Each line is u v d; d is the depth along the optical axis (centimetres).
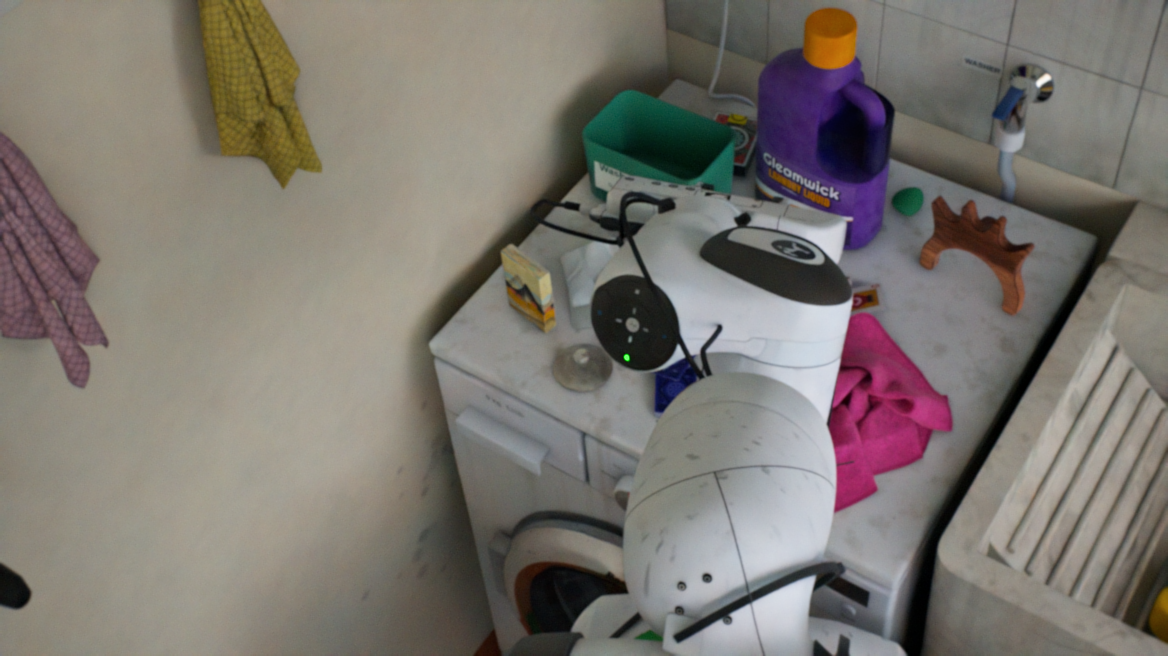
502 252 161.7
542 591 187.5
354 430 168.3
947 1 166.0
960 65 171.0
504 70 165.9
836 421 151.0
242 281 140.0
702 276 98.1
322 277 151.1
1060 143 170.0
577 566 170.7
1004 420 160.3
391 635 197.1
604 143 179.0
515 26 164.2
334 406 162.6
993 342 160.0
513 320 167.0
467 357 163.6
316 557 172.1
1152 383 168.1
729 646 68.6
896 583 141.2
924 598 160.8
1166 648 130.9
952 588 139.4
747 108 189.4
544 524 175.7
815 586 78.0
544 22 169.3
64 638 137.9
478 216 173.6
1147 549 156.5
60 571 133.7
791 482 71.8
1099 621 133.1
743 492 69.5
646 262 98.0
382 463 176.8
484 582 216.8
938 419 151.9
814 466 74.7
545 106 177.1
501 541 187.6
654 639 96.5
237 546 156.9
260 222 138.9
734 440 72.9
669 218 107.0
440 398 183.0
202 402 142.0
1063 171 172.7
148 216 125.5
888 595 142.8
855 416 151.6
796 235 102.4
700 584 68.3
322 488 167.2
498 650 229.2
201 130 127.0
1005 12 162.3
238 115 122.3
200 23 121.9
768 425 74.8
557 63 175.6
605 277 98.8
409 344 171.4
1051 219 172.3
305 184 142.6
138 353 131.2
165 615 150.5
